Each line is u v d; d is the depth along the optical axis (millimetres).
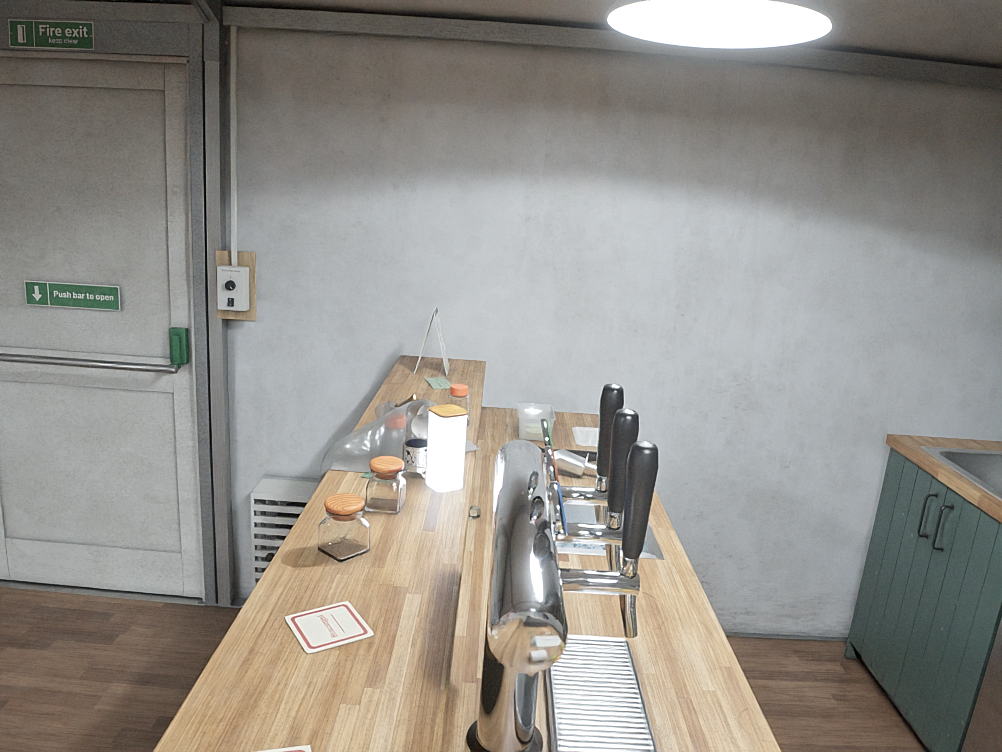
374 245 2583
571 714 1077
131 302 2622
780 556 2859
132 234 2563
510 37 2375
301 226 2569
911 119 2455
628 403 2713
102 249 2577
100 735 2150
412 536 1262
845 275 2590
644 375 2686
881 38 2309
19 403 2722
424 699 860
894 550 2526
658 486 2790
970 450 2465
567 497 1042
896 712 2502
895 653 2460
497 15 2365
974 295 2593
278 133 2492
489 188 2530
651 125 2475
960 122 2455
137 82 2427
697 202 2533
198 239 2526
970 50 2319
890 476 2591
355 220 2562
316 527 1268
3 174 2515
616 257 2583
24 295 2620
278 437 2760
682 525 2825
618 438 893
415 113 2473
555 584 754
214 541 2819
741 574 2880
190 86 2403
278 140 2497
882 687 2629
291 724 802
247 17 2367
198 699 828
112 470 2783
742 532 2834
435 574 1144
